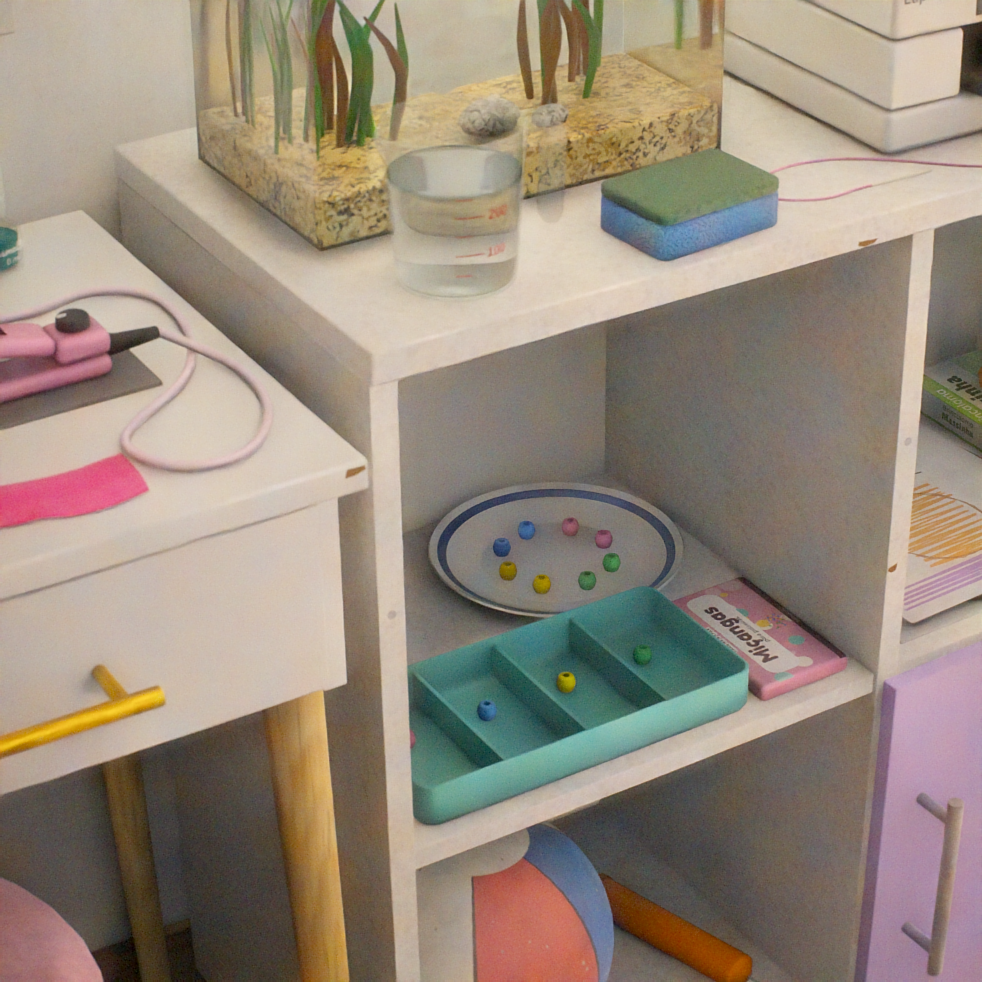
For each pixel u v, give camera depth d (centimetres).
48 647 130.8
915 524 191.3
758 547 184.5
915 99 161.7
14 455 136.6
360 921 164.4
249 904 183.4
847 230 154.8
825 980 192.5
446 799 159.5
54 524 130.2
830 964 191.2
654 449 193.5
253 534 135.2
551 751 162.9
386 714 151.3
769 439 179.4
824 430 173.1
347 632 152.4
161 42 166.3
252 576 136.4
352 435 143.9
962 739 181.5
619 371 194.9
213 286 156.2
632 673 171.1
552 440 196.8
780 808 191.6
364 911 163.2
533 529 190.3
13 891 146.6
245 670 138.9
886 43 159.2
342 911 155.1
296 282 146.7
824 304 169.2
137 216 164.6
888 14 158.1
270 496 134.0
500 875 178.0
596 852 211.5
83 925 195.1
